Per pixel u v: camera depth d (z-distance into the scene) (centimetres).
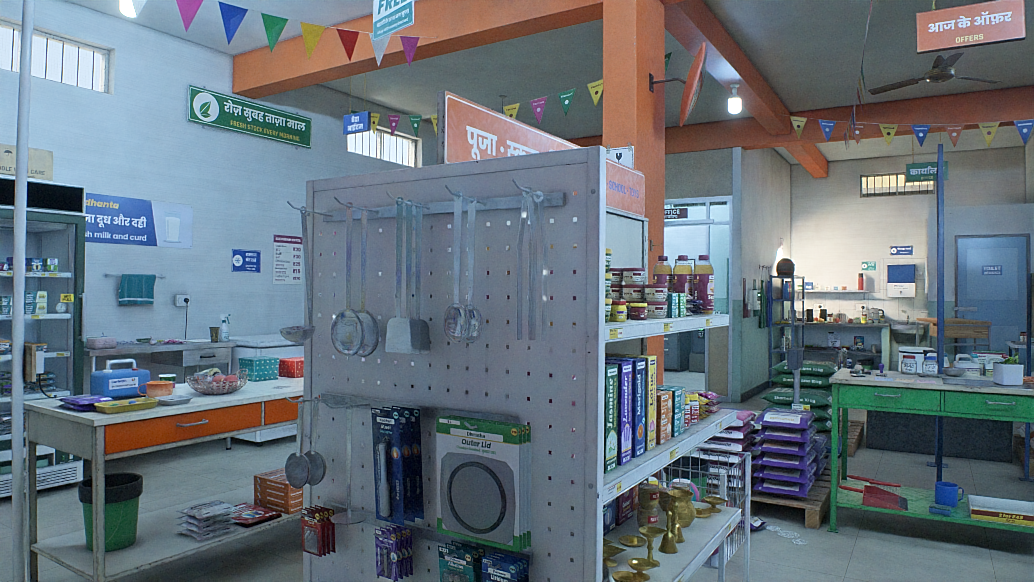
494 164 137.9
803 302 964.5
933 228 835.4
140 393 273.7
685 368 1106.0
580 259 127.4
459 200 129.9
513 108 578.9
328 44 518.5
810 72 613.8
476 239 140.3
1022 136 575.8
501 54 580.0
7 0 433.8
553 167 130.8
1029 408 306.9
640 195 247.1
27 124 254.6
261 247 610.3
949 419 513.7
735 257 781.3
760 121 699.3
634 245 240.3
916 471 471.3
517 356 134.5
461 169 142.4
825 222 1022.9
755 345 840.9
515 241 135.2
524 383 133.5
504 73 631.0
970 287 812.6
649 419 171.2
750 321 817.4
